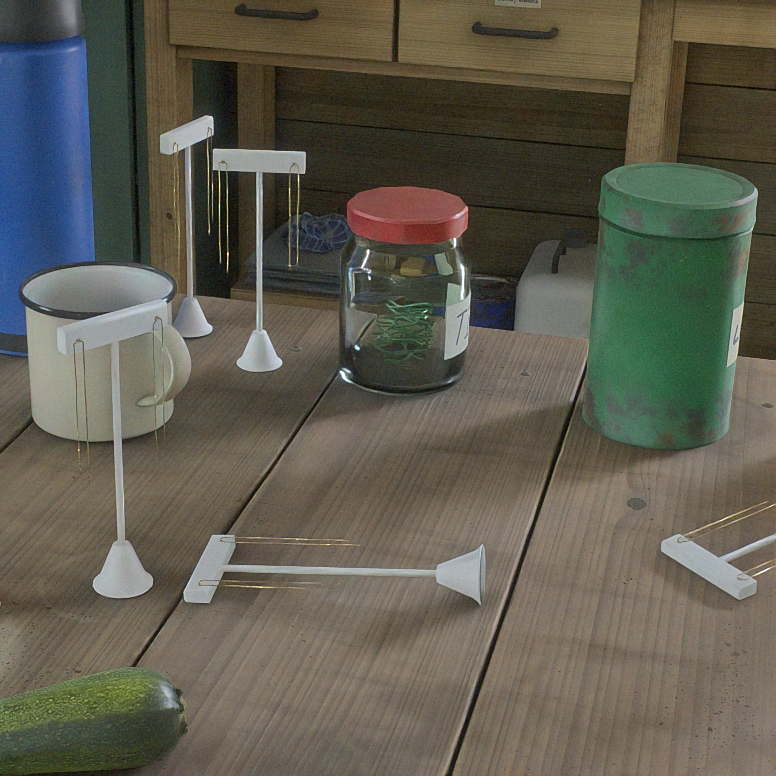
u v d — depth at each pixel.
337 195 2.827
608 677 0.731
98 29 2.386
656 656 0.748
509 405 0.999
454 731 0.690
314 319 1.122
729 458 0.941
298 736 0.684
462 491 0.893
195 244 2.719
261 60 2.258
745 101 2.610
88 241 1.042
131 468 0.907
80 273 0.972
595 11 2.109
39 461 0.911
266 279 2.541
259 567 0.796
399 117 2.751
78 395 0.919
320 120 2.785
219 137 2.774
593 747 0.683
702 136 2.647
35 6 0.961
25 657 0.732
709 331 0.925
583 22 2.118
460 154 2.751
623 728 0.696
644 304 0.920
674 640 0.761
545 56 2.146
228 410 0.981
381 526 0.853
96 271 0.974
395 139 2.767
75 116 1.002
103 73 2.410
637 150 2.180
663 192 0.916
